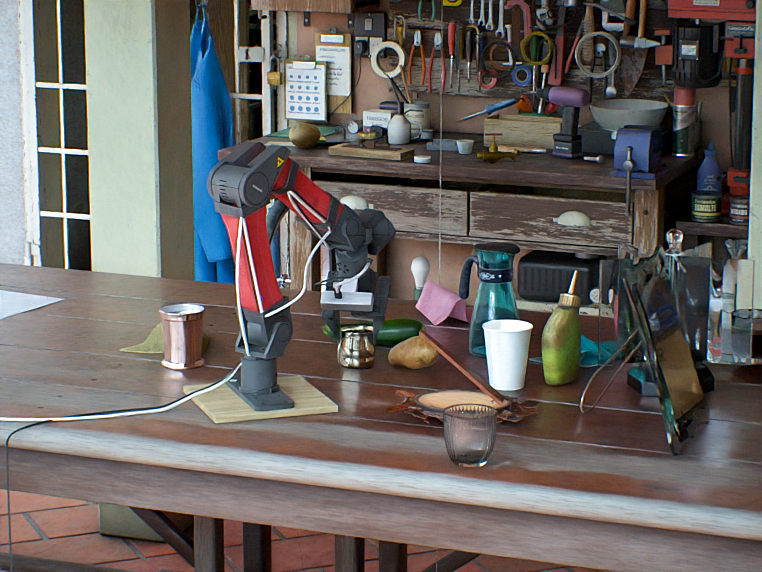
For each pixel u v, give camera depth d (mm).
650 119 6682
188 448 3656
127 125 5426
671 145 6787
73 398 3947
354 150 6686
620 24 6811
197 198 7382
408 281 7332
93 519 5807
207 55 7335
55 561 5052
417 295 6769
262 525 4949
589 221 6433
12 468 3855
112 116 5437
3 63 7747
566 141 6648
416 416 3790
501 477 3497
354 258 4008
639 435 3724
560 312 4012
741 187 6558
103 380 4068
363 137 6975
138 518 5632
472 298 7259
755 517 3314
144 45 5367
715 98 6830
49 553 5552
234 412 3815
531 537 3512
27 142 7763
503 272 4200
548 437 3713
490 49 7035
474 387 4017
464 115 7147
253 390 3884
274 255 7326
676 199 6604
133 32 5371
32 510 5881
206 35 7348
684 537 3416
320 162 6681
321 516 3646
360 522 3621
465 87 7091
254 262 3834
